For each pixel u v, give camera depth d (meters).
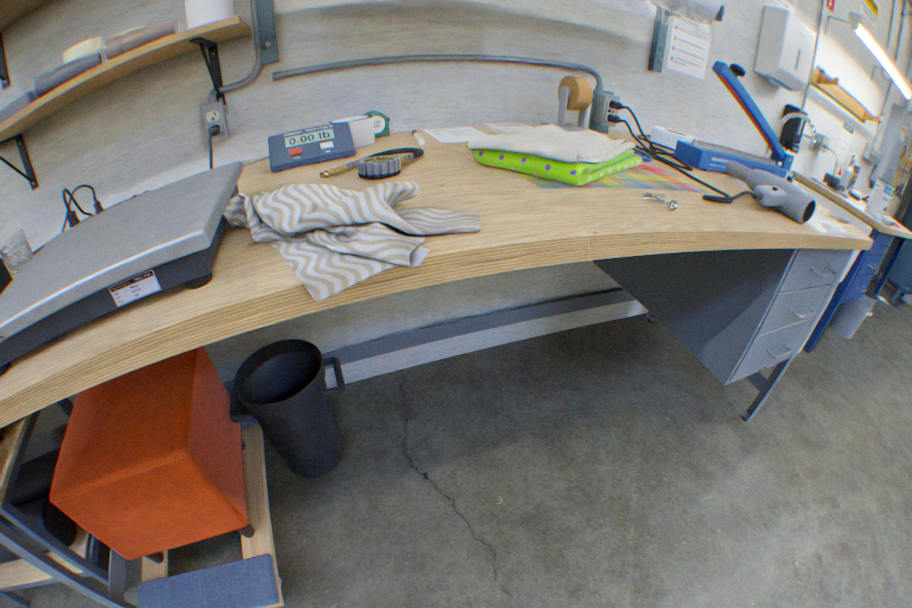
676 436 1.391
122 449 0.636
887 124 1.329
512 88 0.926
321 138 0.686
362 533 1.133
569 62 0.896
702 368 1.653
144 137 0.637
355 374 1.524
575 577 1.052
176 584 0.832
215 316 0.339
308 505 1.185
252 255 0.407
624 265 1.309
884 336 2.065
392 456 1.319
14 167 0.422
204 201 0.374
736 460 1.314
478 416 1.441
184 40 0.409
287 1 0.549
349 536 1.124
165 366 0.801
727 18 0.803
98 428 0.664
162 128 0.648
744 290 0.874
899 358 1.887
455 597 1.015
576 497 1.226
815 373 1.682
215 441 0.838
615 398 1.513
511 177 0.591
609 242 0.459
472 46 0.797
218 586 0.847
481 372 1.591
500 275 1.439
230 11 0.466
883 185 1.002
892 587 0.880
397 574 1.054
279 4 0.547
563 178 0.560
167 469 0.653
